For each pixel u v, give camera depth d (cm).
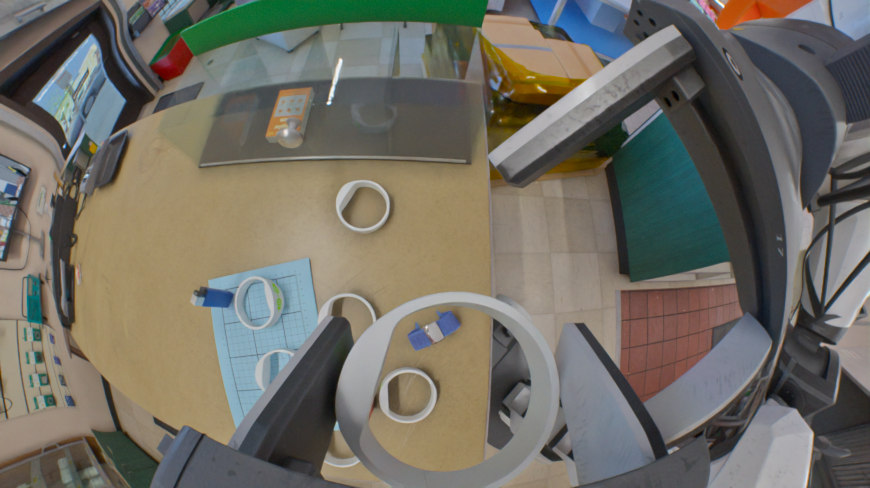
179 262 36.5
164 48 131.7
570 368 7.7
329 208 39.2
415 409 34.1
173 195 38.8
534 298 129.9
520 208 139.0
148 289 35.1
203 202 38.7
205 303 29.7
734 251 5.5
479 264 38.4
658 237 103.5
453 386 34.9
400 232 38.9
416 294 37.2
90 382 69.2
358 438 7.1
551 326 127.3
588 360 6.6
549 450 52.9
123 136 40.1
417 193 40.1
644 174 111.4
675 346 126.3
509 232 136.1
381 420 33.6
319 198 39.4
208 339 34.4
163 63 129.3
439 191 40.3
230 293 34.8
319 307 36.3
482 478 7.7
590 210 140.9
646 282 133.9
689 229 83.4
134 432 95.6
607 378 5.7
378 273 37.6
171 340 33.8
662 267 100.2
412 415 33.9
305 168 40.4
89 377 70.6
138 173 39.5
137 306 34.3
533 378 9.5
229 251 37.3
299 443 5.3
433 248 38.6
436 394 34.6
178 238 37.3
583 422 6.1
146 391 31.0
